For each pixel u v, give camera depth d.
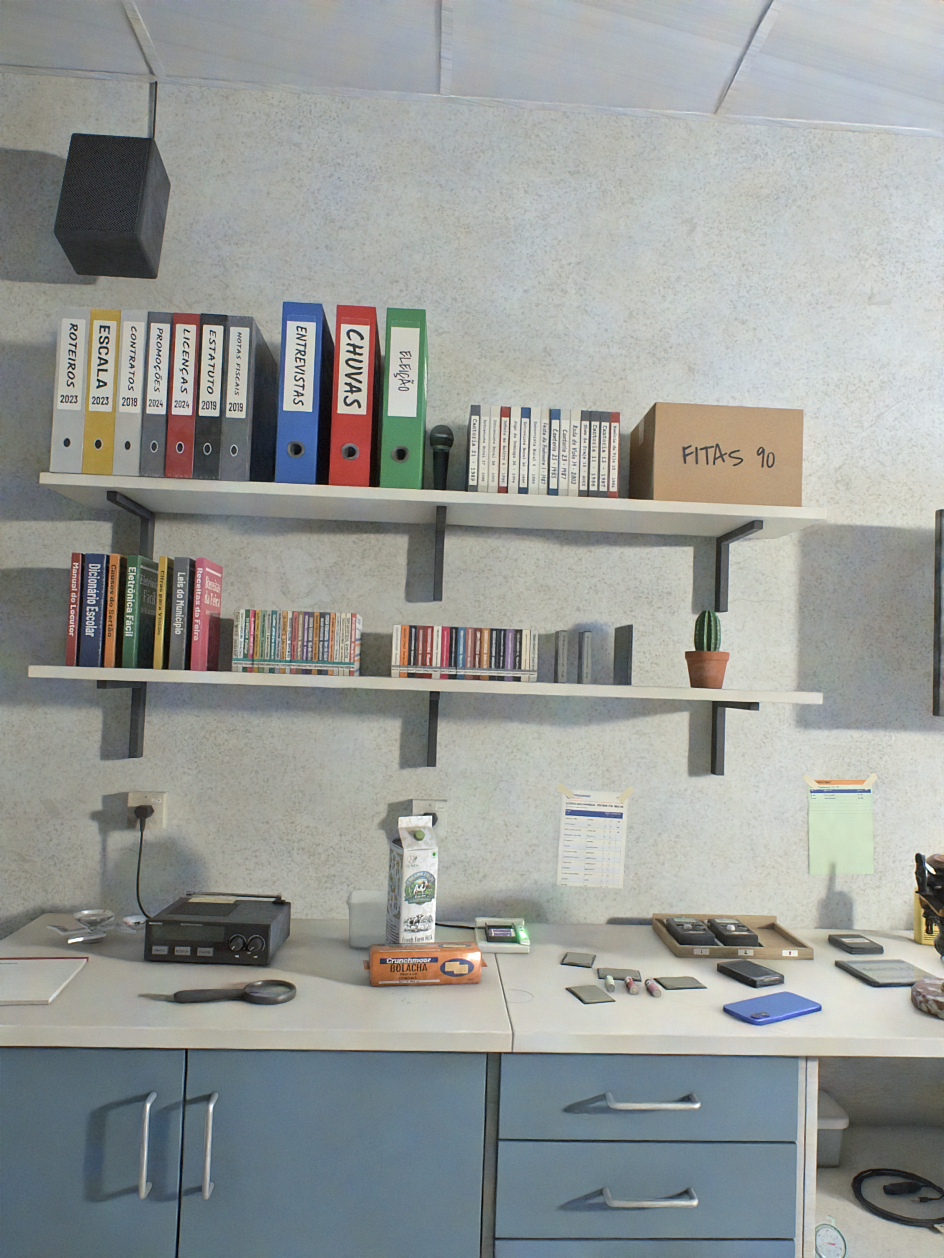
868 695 2.024
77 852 1.914
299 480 1.698
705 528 1.898
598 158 2.041
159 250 1.895
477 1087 1.353
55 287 1.961
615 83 1.944
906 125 2.054
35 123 1.974
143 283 1.972
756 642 2.015
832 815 2.007
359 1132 1.341
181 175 1.987
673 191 2.048
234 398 1.690
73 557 1.728
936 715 1.851
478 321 2.010
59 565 1.937
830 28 1.760
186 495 1.733
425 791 1.960
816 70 1.882
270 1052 1.338
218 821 1.933
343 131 2.011
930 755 2.026
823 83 1.921
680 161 2.052
